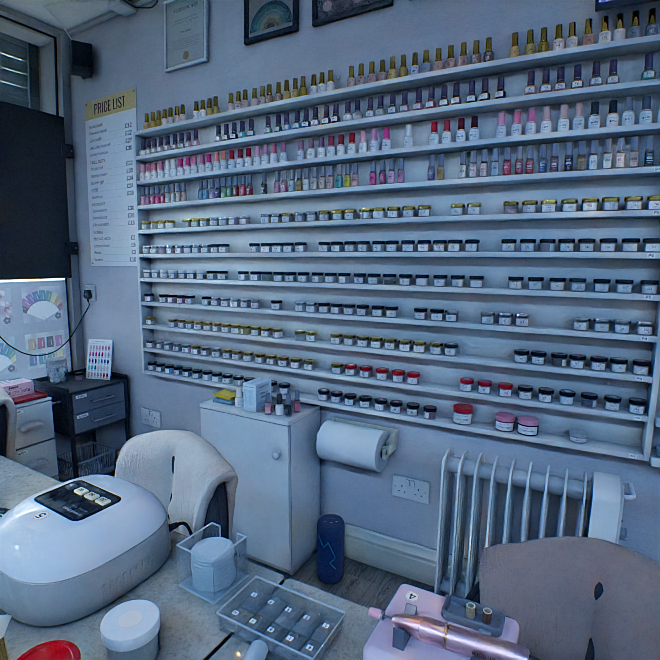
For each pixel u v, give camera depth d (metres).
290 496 1.714
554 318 1.421
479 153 1.470
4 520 0.583
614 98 1.271
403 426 1.718
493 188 1.463
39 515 0.584
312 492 1.859
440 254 1.501
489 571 0.667
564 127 1.290
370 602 1.628
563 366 1.375
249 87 1.874
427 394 1.653
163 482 1.048
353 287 1.668
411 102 1.556
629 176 1.258
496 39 1.406
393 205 1.632
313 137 1.754
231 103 1.856
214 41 1.934
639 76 1.235
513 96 1.400
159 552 0.640
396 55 1.565
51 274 2.416
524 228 1.432
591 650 0.626
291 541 1.745
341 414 1.843
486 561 0.681
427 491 1.691
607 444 1.364
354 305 1.703
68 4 2.119
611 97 1.272
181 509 0.986
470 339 1.556
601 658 0.611
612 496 1.198
